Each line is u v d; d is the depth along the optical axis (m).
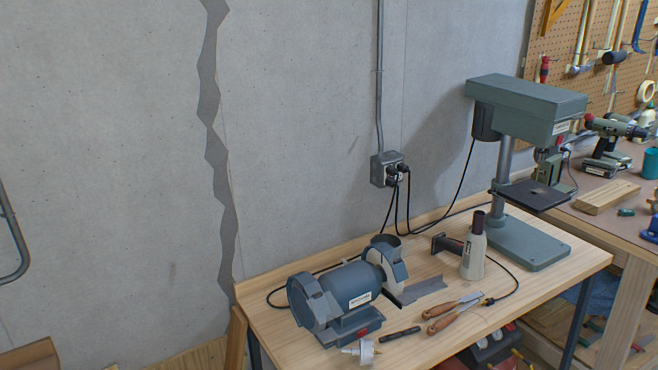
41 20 0.932
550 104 1.334
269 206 1.397
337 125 1.416
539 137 1.416
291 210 1.446
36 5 0.919
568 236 1.697
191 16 1.078
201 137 1.202
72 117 1.027
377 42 1.369
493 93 1.497
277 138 1.322
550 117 1.345
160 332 1.361
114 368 1.274
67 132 1.033
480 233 1.433
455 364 1.776
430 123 1.624
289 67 1.259
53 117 1.008
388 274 1.287
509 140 1.565
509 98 1.449
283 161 1.362
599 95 2.088
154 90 1.097
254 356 1.539
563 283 1.465
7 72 0.935
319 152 1.419
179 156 1.190
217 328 1.468
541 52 1.759
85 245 1.149
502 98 1.472
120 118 1.081
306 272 1.198
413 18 1.415
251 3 1.140
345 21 1.296
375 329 1.296
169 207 1.229
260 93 1.243
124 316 1.280
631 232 1.619
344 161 1.484
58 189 1.068
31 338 1.166
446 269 1.543
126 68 1.047
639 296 1.621
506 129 1.514
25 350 1.151
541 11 1.672
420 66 1.502
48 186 1.055
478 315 1.347
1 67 0.927
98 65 1.016
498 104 1.492
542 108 1.359
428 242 1.688
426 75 1.530
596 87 2.050
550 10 1.664
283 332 1.309
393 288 1.283
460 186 1.754
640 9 2.000
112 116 1.070
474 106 1.620
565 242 1.663
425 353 1.226
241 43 1.164
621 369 1.783
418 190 1.723
